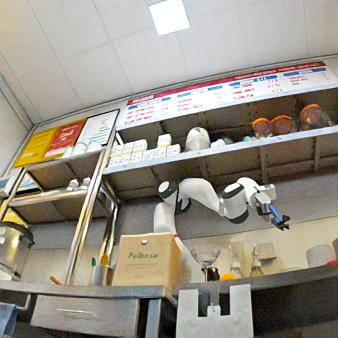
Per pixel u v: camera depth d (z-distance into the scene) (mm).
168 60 2599
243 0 2122
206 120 1833
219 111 1776
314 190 1448
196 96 2479
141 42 2477
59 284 964
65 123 2965
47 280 1551
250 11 2187
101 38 2454
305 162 1465
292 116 1753
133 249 959
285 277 693
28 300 887
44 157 2579
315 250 1075
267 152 1458
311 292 728
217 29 2341
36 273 1612
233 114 1784
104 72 2719
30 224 1911
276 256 1232
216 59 2557
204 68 2636
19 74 2733
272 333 1015
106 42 2485
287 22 2214
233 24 2292
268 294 730
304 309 856
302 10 2110
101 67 2679
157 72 2698
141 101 2724
